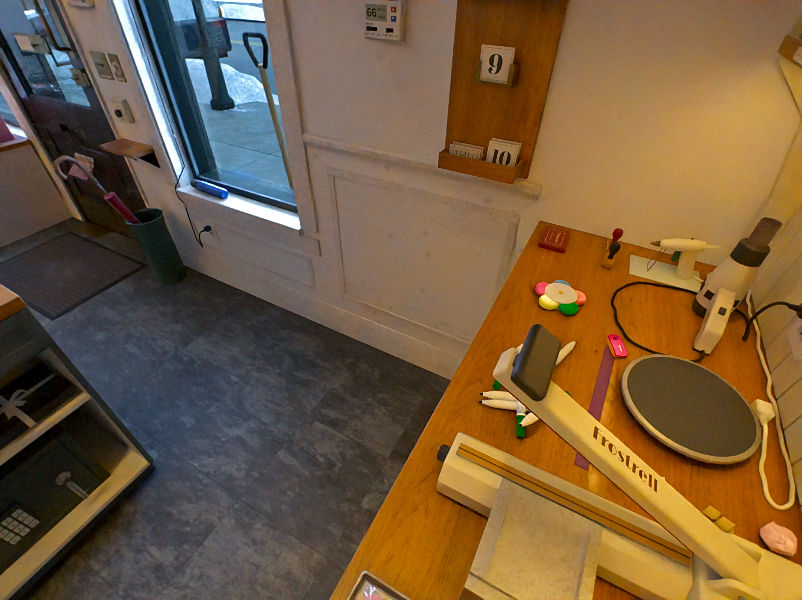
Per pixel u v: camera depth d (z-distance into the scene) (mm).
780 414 678
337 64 1223
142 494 1430
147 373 1854
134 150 1903
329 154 1447
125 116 1866
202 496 1431
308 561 1282
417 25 1047
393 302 1759
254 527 1356
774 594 412
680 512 402
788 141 823
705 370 717
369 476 1504
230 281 2347
